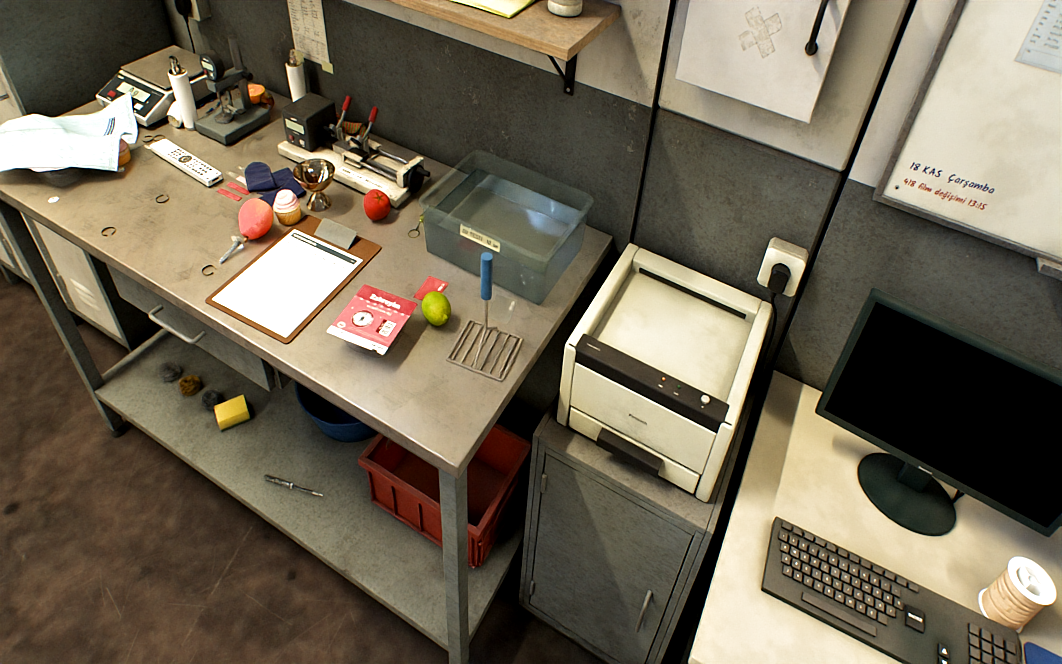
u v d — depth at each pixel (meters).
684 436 1.207
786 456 1.333
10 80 1.648
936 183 1.118
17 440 2.086
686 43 1.142
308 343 1.225
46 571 1.810
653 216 1.462
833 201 1.260
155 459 2.082
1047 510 1.118
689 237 1.443
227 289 1.300
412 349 1.237
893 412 1.196
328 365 1.192
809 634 1.082
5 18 1.592
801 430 1.383
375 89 1.690
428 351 1.237
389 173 1.591
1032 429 1.066
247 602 1.799
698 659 1.039
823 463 1.328
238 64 1.672
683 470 1.253
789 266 1.310
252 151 1.662
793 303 1.403
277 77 1.857
